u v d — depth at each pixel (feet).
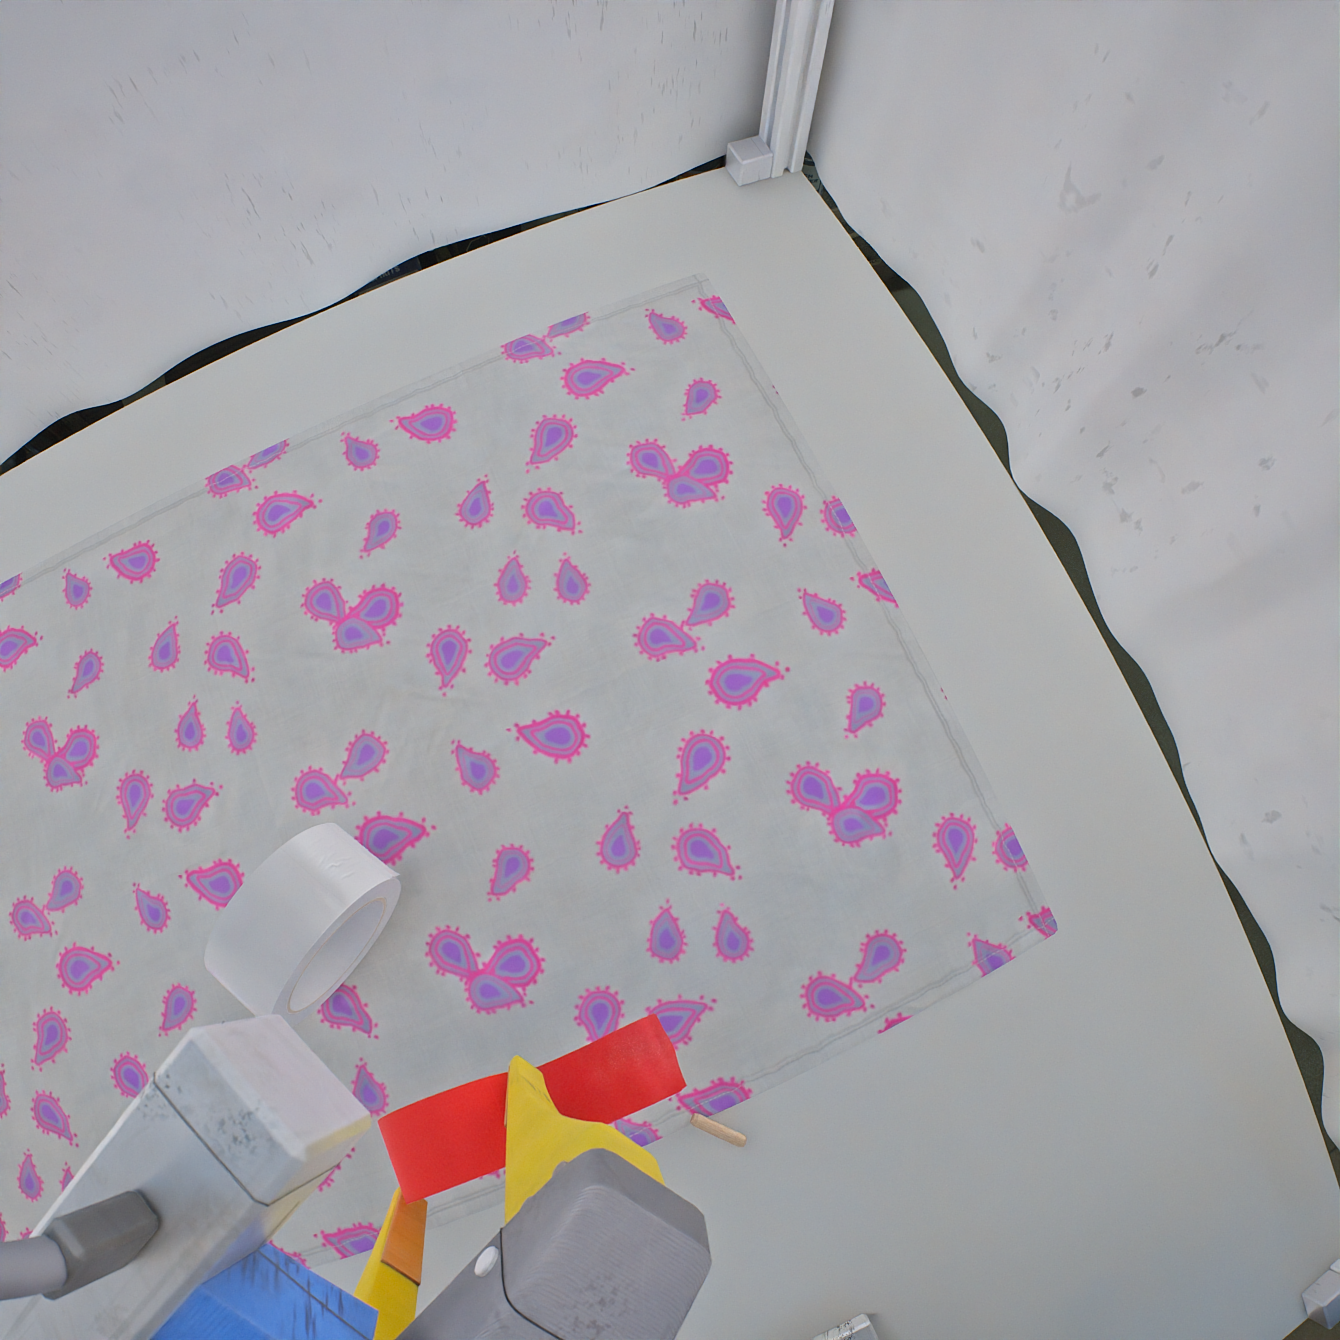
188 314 1.792
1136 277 1.252
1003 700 1.684
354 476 1.812
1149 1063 1.473
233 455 1.832
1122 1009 1.506
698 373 1.887
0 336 1.543
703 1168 1.432
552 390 1.872
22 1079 1.429
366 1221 1.387
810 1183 1.422
